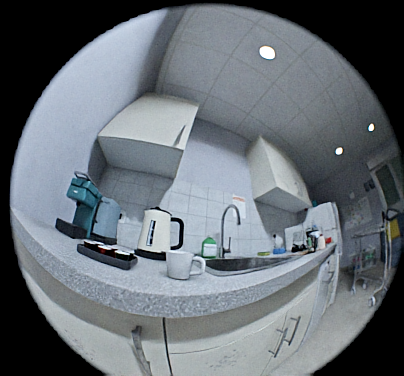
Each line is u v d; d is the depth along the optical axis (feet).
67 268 0.171
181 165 3.095
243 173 4.060
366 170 2.423
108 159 1.966
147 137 1.721
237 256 2.798
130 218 2.093
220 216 3.009
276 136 4.706
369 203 2.312
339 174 5.341
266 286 0.554
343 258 3.833
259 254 2.747
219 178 3.481
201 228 2.688
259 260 2.183
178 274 0.616
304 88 1.802
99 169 1.880
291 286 0.805
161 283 0.485
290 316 0.660
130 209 2.152
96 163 1.684
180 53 1.408
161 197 2.548
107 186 2.034
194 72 2.264
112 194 2.048
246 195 3.711
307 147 4.682
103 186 1.983
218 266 2.081
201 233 2.644
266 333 0.503
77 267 0.226
